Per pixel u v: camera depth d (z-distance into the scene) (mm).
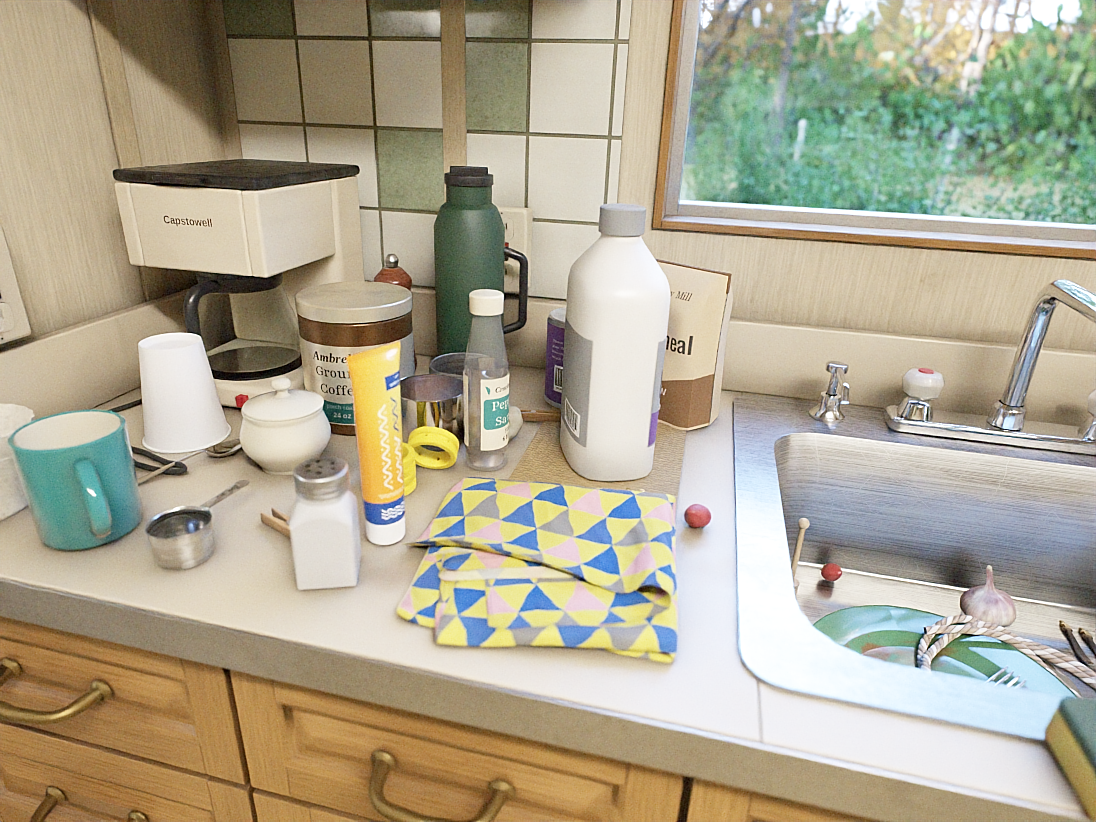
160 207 757
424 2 891
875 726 433
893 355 890
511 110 915
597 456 689
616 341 640
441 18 892
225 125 1025
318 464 524
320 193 840
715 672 471
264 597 527
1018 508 803
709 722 432
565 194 940
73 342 797
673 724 432
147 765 621
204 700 565
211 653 509
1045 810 386
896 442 814
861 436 826
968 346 865
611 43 859
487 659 475
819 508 860
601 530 588
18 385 739
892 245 869
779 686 457
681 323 782
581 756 486
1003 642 734
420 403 732
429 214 997
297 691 533
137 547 580
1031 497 796
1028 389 866
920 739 425
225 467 712
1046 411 871
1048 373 854
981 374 873
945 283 871
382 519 580
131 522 594
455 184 845
